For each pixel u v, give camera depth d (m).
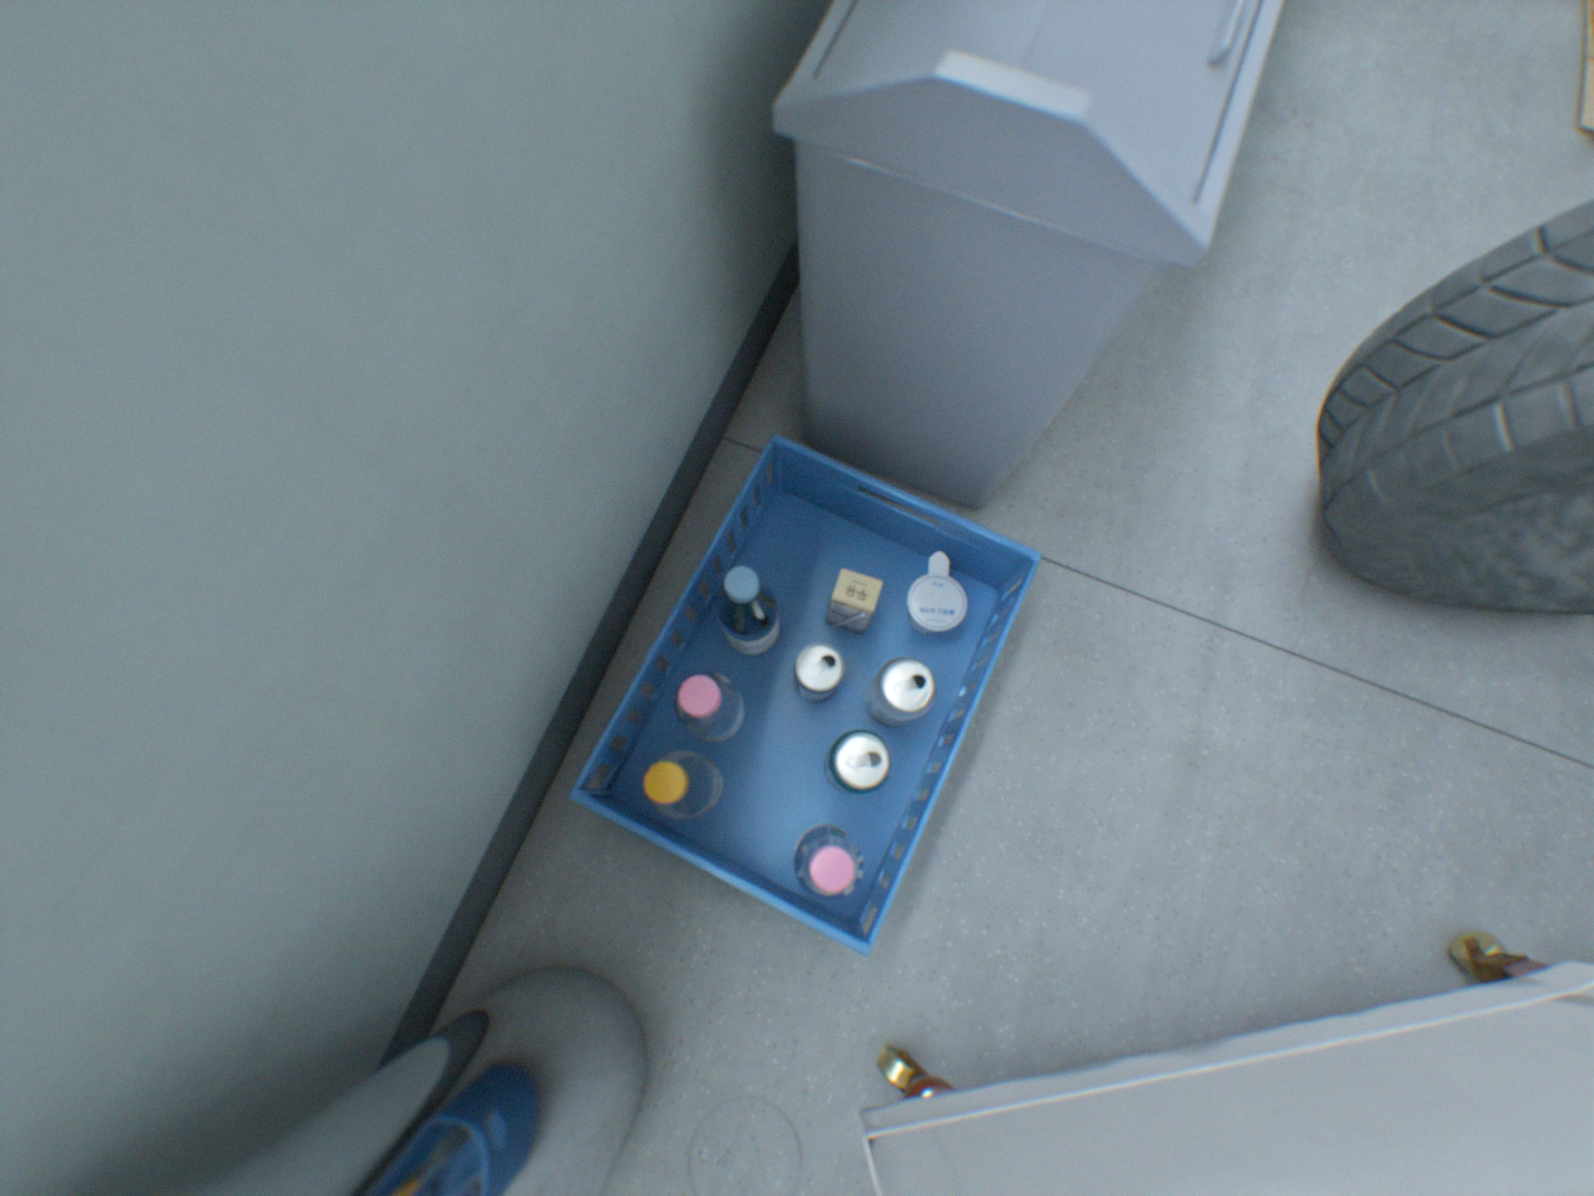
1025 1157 0.504
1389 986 0.791
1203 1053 0.622
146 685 0.298
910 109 0.439
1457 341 0.595
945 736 0.809
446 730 0.557
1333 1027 0.629
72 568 0.253
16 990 0.292
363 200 0.307
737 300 0.816
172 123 0.230
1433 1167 0.425
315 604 0.372
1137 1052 0.772
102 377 0.239
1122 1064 0.627
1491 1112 0.464
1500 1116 0.458
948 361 0.667
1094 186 0.439
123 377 0.245
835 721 0.854
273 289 0.284
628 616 0.884
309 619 0.372
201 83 0.233
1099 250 0.487
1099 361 1.005
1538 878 0.823
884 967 0.792
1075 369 0.611
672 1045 0.770
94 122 0.210
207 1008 0.412
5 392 0.215
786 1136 0.747
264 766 0.382
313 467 0.337
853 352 0.714
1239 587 0.916
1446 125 1.130
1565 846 0.833
